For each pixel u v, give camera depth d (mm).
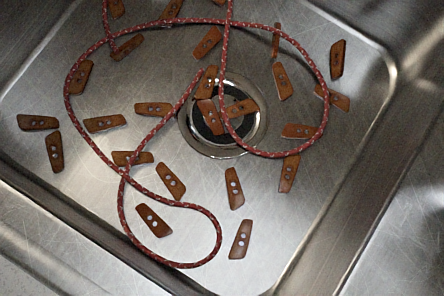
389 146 467
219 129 557
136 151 543
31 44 569
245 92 576
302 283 456
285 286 511
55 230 360
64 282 350
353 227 414
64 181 543
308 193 550
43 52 578
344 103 572
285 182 547
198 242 533
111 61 579
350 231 415
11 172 461
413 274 363
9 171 457
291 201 547
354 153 563
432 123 394
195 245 532
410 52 560
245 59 586
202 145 557
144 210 534
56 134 550
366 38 597
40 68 573
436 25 511
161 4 599
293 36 596
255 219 541
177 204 537
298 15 603
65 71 574
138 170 549
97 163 549
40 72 572
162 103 564
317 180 554
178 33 591
